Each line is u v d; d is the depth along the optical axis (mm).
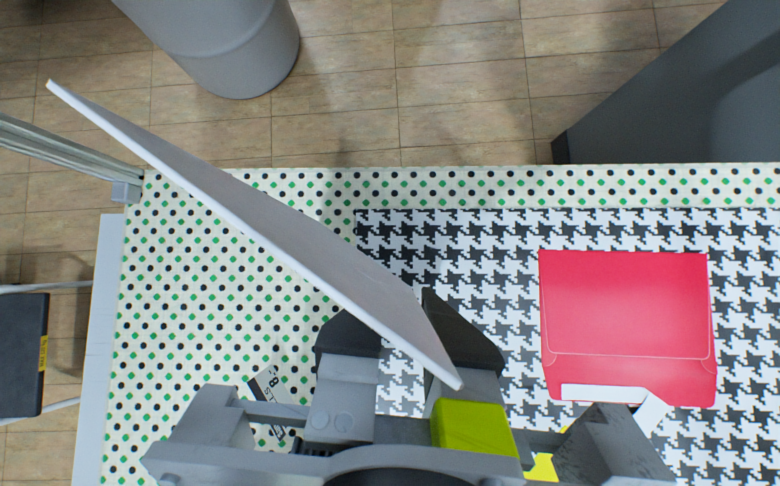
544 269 277
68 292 1078
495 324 275
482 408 90
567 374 266
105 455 283
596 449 89
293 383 282
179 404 285
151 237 305
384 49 1119
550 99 1066
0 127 201
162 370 289
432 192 295
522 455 91
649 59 1064
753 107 471
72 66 1179
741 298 267
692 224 276
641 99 674
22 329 817
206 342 290
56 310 1073
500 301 277
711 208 277
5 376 805
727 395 259
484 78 1087
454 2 1125
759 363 261
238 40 854
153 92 1148
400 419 98
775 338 262
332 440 89
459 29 1113
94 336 300
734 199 280
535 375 269
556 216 283
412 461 75
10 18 1217
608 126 778
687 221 277
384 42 1122
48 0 1218
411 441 92
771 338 262
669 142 613
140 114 1141
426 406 121
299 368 283
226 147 1108
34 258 1099
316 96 1112
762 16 454
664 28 1073
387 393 274
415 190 296
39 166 1138
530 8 1108
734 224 274
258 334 289
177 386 287
